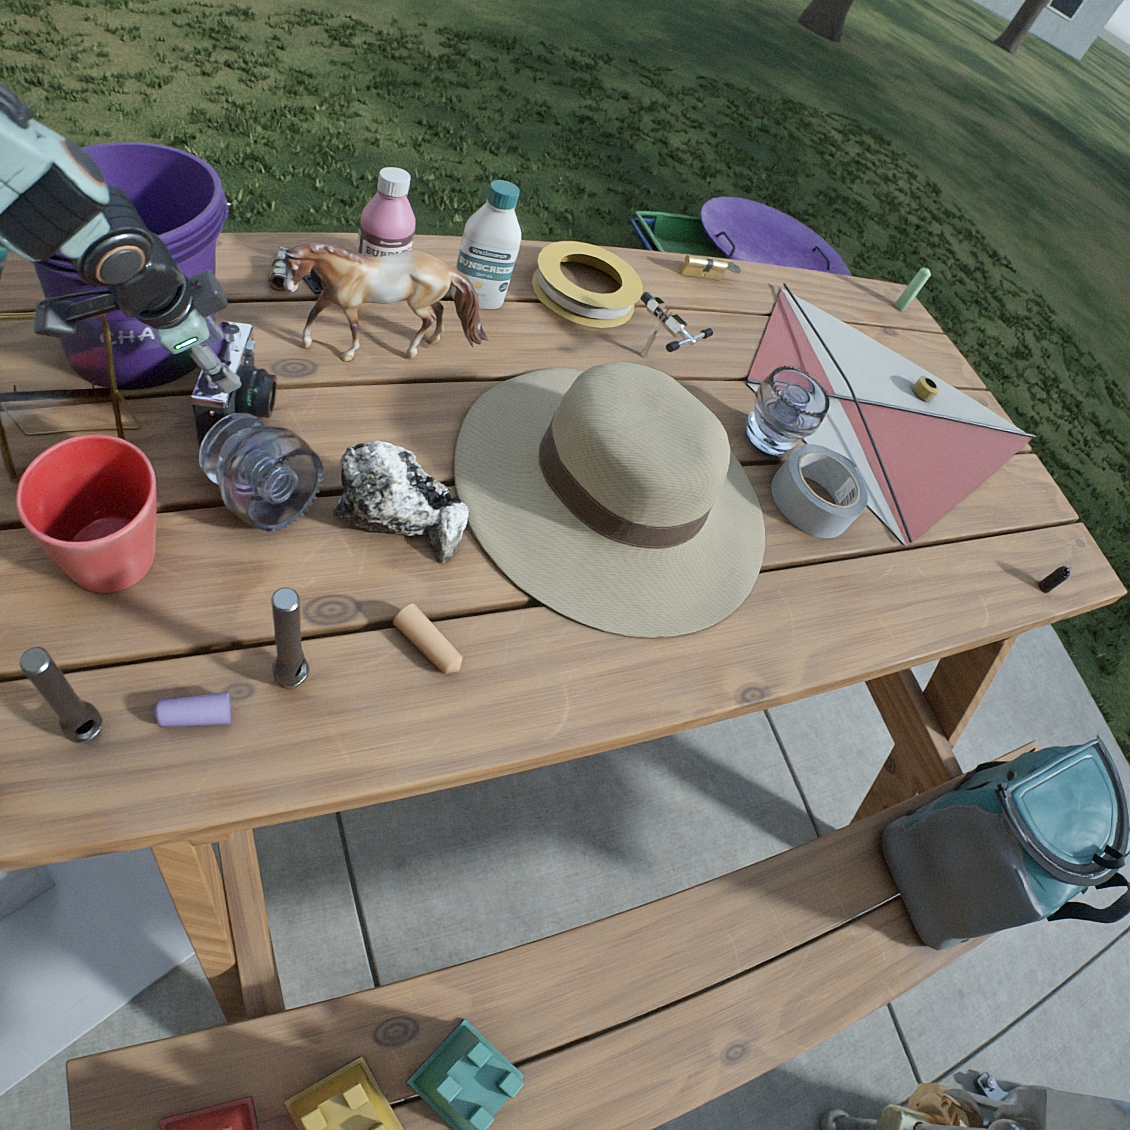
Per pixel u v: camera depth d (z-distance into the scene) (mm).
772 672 712
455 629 635
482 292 865
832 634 765
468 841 1247
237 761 517
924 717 1189
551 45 3551
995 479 1047
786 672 718
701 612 724
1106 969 1462
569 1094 702
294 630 483
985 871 805
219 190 598
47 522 516
